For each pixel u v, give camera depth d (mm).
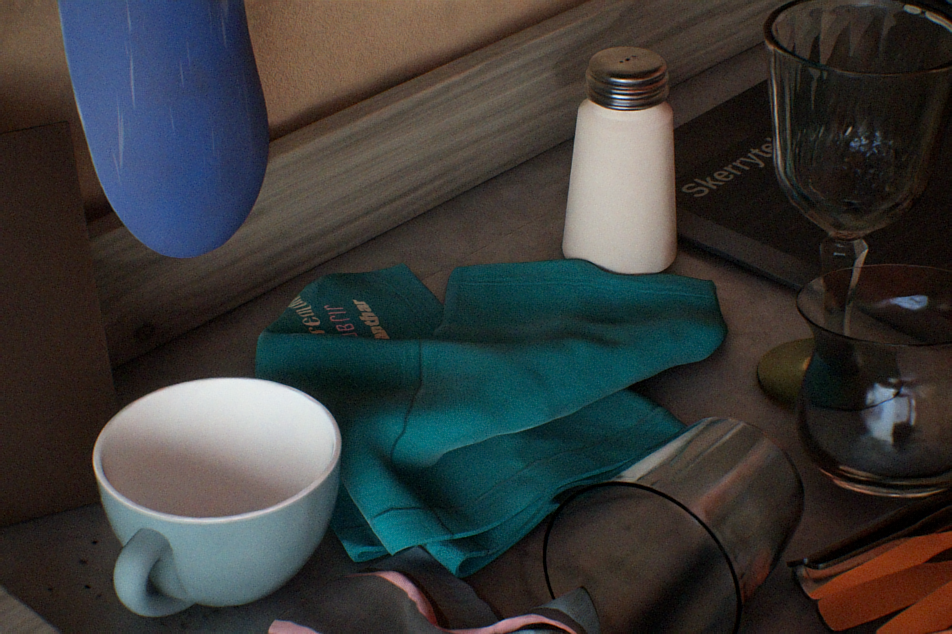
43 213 769
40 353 784
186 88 740
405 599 738
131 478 773
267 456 794
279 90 960
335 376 851
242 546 716
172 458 789
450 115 1007
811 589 753
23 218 766
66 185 770
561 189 1043
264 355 866
